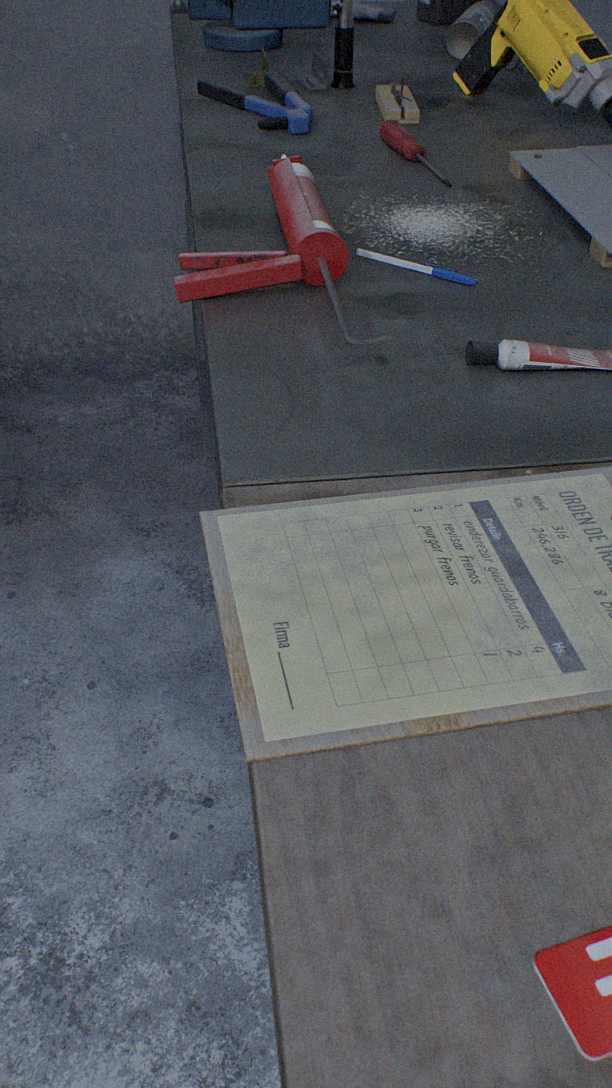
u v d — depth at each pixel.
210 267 1.039
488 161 1.347
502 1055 0.425
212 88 1.552
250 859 1.525
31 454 2.383
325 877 0.491
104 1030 1.319
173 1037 1.313
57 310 2.645
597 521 0.713
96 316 2.670
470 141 1.415
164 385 2.647
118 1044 1.305
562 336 0.948
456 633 0.621
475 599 0.646
